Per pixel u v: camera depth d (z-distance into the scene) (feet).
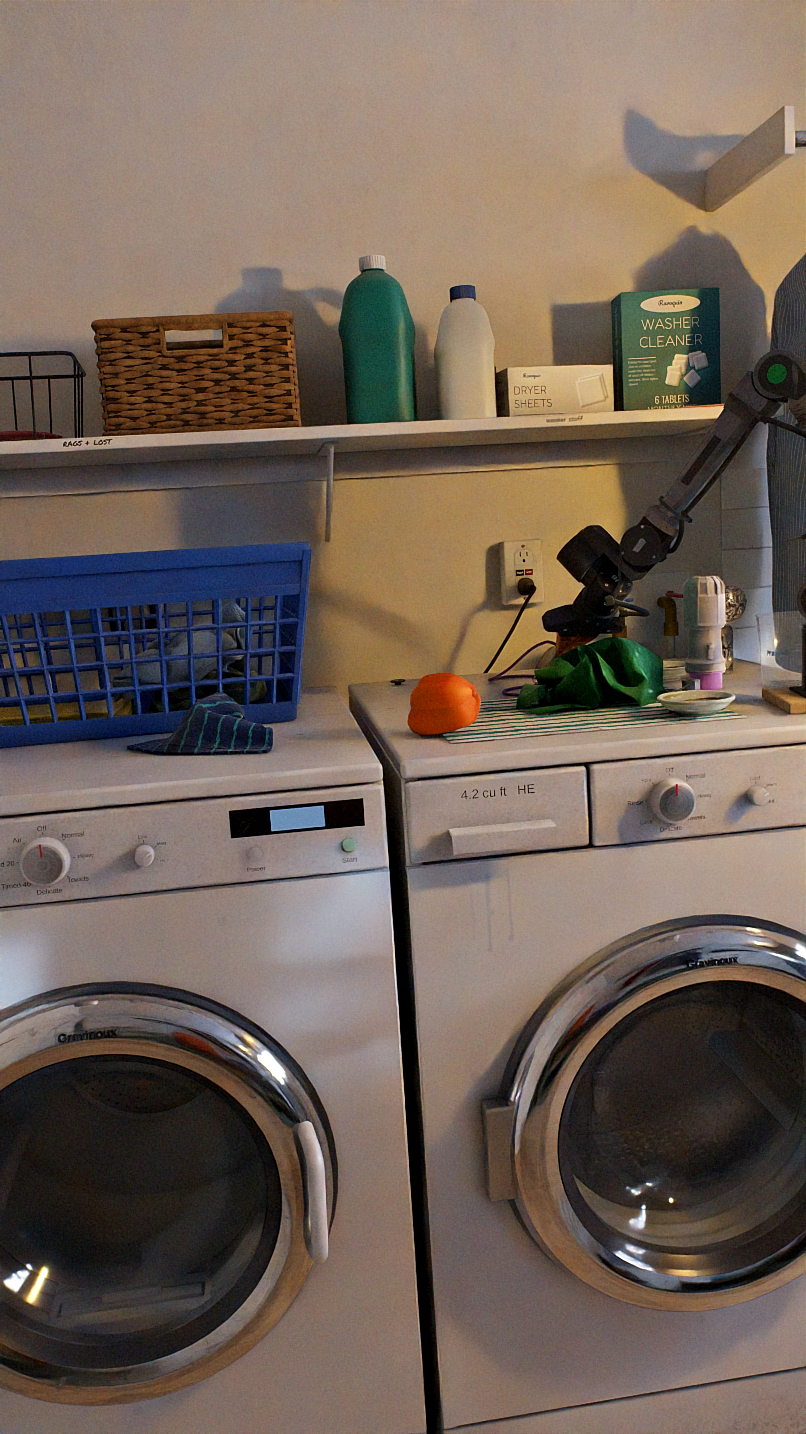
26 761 4.450
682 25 6.214
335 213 6.112
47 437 5.507
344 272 6.169
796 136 5.487
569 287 6.357
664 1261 4.375
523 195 6.239
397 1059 4.181
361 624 6.498
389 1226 4.288
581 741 4.152
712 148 6.346
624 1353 4.531
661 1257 4.382
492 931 4.153
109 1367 4.072
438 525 6.469
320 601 6.442
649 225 6.365
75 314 6.006
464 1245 4.347
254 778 3.926
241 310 6.124
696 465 4.658
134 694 4.842
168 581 4.731
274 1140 4.009
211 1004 4.070
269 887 4.003
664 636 6.760
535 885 4.148
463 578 6.540
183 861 3.930
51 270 5.953
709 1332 4.573
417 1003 4.158
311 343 6.204
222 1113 5.548
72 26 5.780
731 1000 5.857
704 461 4.638
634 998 4.111
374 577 6.464
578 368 6.002
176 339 6.100
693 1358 4.582
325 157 6.059
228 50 5.904
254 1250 4.146
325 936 4.063
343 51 5.986
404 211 6.162
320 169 6.065
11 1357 4.001
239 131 5.976
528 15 6.090
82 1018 3.840
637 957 4.133
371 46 6.002
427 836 4.043
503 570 6.463
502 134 6.171
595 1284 4.295
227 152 5.984
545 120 6.191
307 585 4.854
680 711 4.461
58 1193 5.350
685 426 5.960
